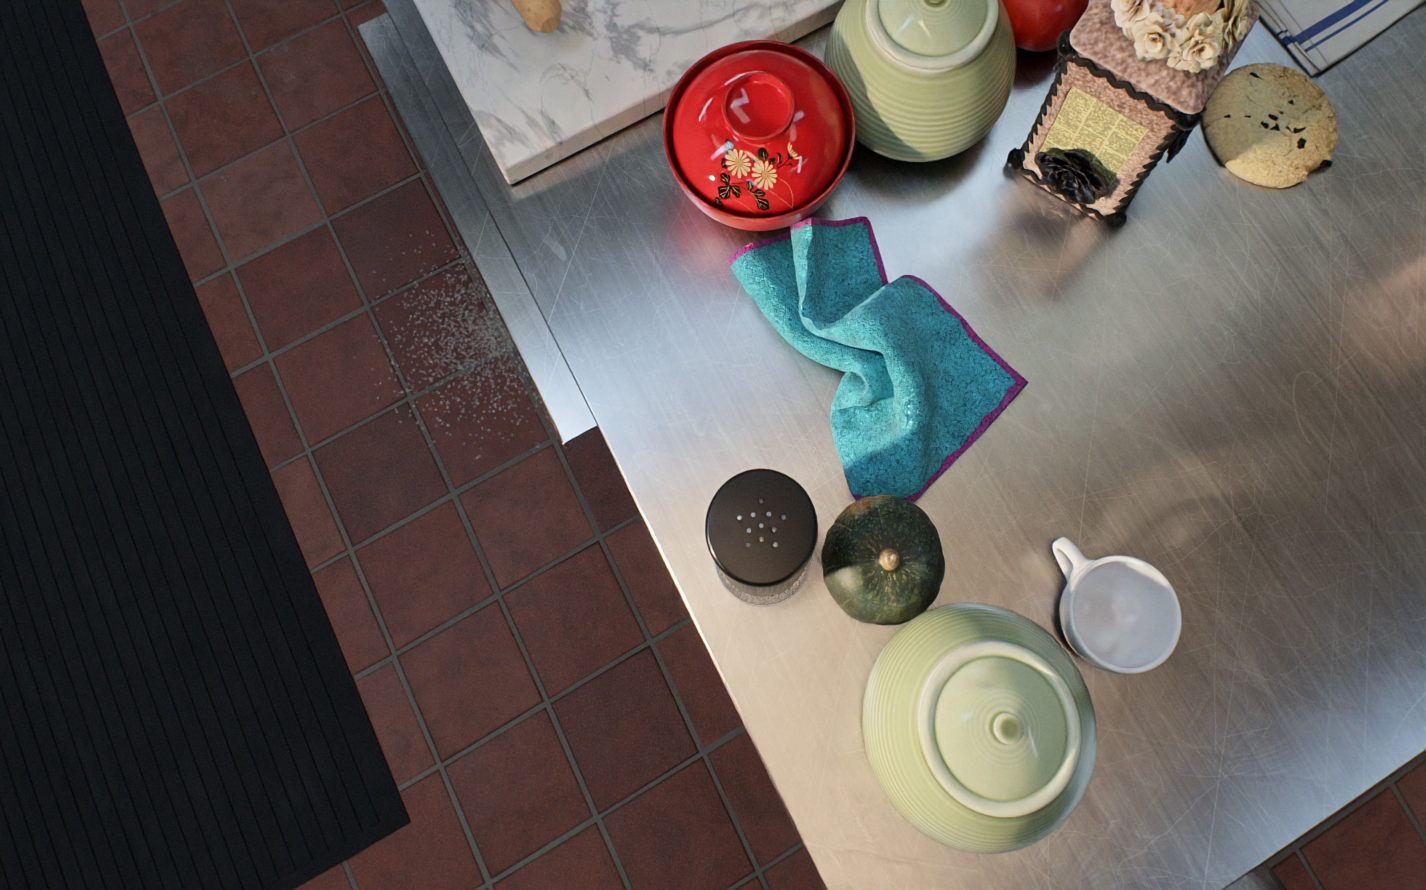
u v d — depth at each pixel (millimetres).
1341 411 711
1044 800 553
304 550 1596
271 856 1480
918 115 694
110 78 1816
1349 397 713
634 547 1588
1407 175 756
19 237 1734
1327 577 682
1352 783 649
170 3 1856
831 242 736
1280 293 734
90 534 1602
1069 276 740
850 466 691
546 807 1495
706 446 711
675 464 708
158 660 1553
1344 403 712
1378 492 696
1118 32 605
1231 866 638
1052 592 682
